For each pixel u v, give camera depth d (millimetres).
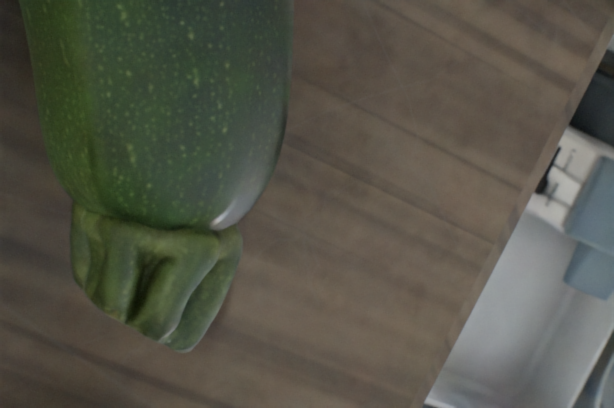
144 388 259
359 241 266
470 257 276
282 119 219
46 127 217
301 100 254
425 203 269
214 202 215
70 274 248
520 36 266
